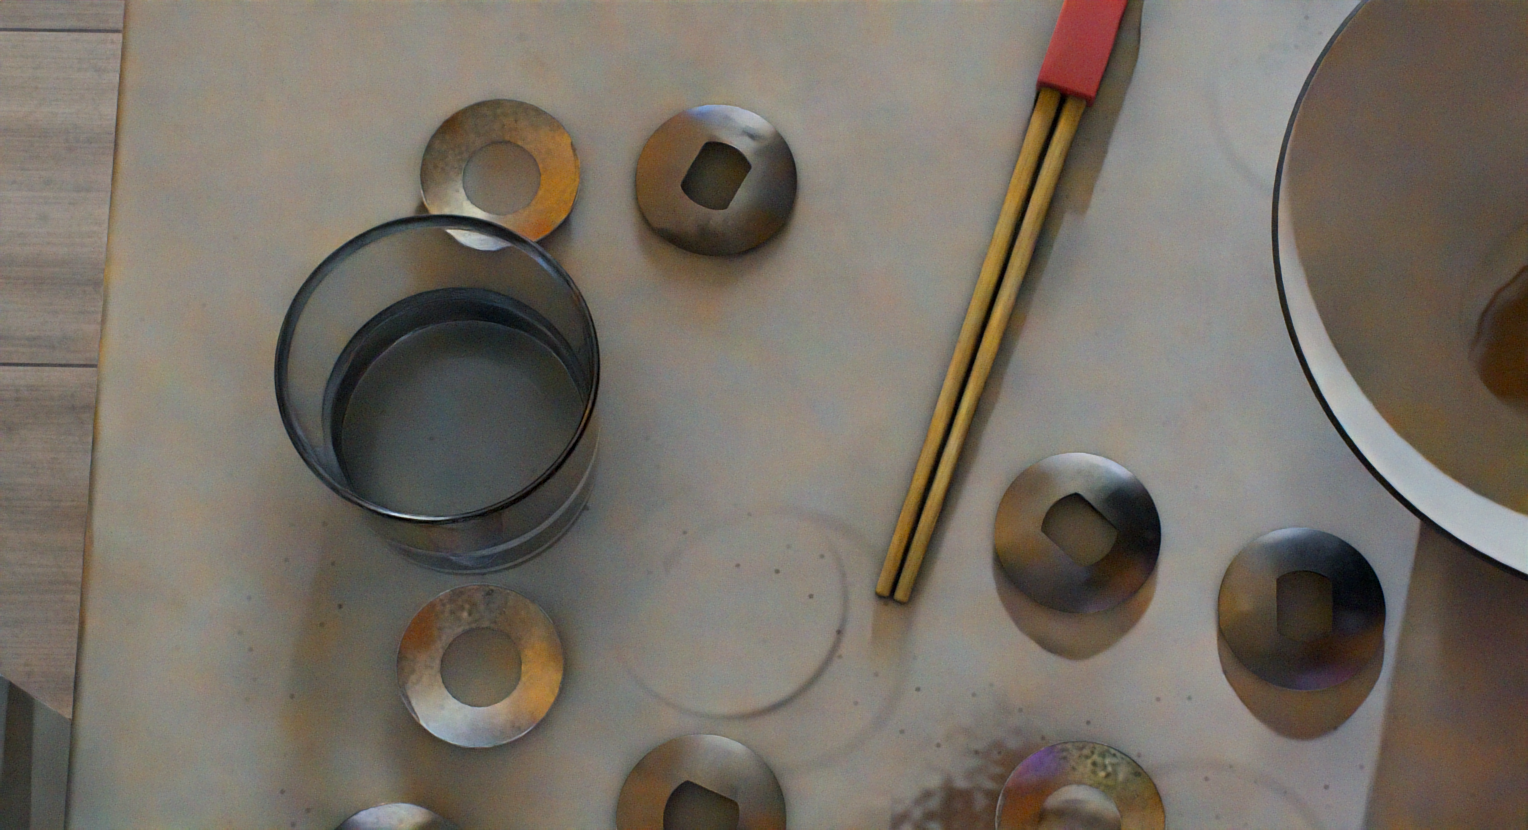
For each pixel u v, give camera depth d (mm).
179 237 852
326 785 815
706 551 830
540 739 817
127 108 862
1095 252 850
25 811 877
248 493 834
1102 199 854
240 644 824
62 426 1602
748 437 837
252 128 860
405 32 867
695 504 833
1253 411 839
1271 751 816
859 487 834
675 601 826
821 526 831
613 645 823
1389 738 816
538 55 865
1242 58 864
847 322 845
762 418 839
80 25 1657
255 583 828
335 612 826
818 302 847
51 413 1604
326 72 864
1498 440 811
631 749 817
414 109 861
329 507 833
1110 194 854
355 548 830
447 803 813
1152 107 860
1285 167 766
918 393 840
